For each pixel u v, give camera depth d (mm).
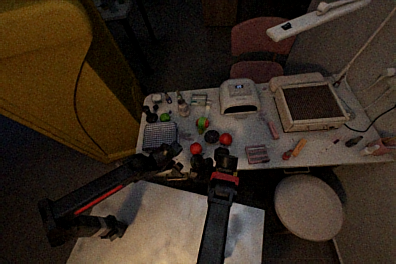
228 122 882
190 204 772
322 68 1130
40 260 1359
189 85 2072
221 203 382
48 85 835
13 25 595
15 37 625
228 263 654
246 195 1404
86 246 741
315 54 1194
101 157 1550
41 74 780
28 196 1634
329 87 802
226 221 363
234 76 1412
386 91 687
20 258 1384
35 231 1471
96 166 1699
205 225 362
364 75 824
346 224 1018
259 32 1236
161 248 704
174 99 1001
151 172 518
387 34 704
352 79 896
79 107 1029
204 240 343
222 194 399
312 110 754
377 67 757
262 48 1336
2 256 1408
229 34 2456
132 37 1813
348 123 801
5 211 1590
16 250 1416
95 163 1717
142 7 2140
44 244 1412
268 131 831
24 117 937
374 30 758
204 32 2552
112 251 720
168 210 771
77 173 1688
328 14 495
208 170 571
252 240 679
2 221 1548
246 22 1183
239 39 1246
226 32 2487
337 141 761
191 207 765
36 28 621
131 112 1248
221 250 331
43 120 1011
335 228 804
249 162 748
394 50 682
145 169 497
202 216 742
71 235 438
